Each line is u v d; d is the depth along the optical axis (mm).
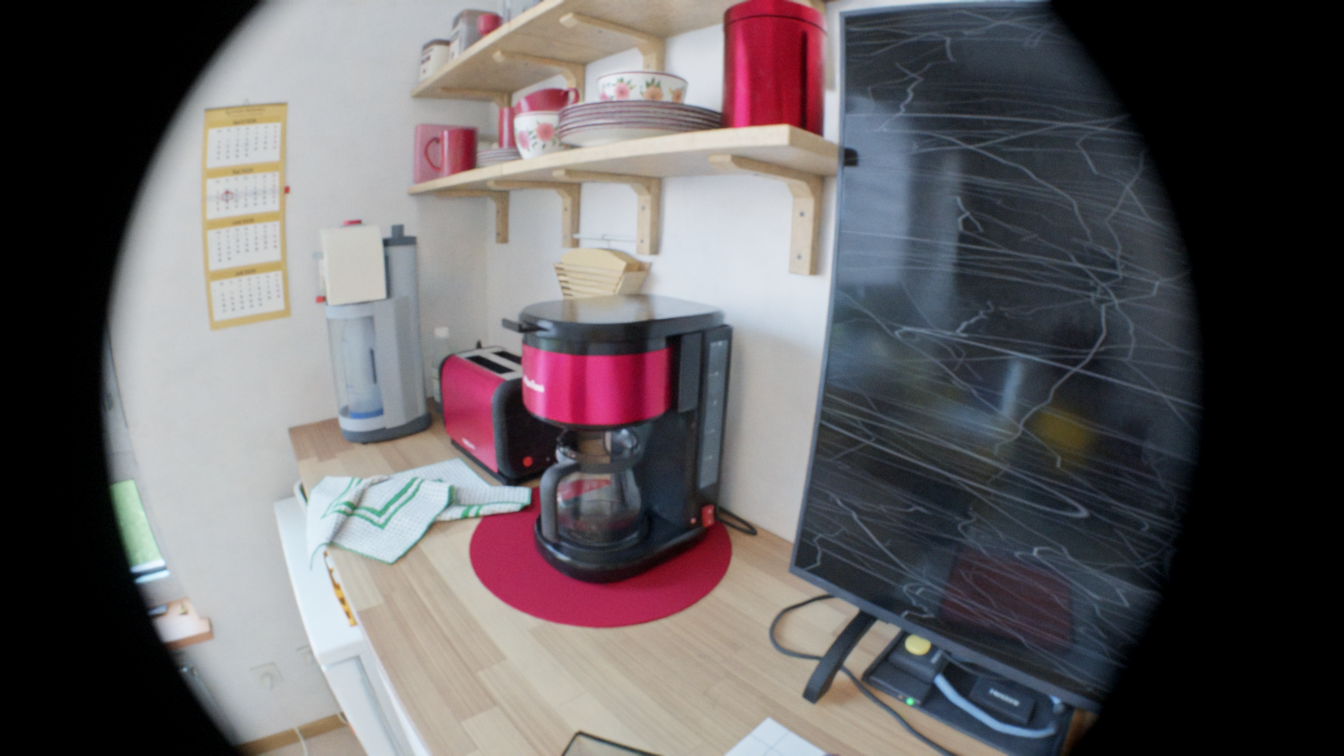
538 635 541
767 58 426
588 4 582
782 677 489
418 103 1045
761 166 514
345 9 840
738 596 621
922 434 423
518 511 788
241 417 945
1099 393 301
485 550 684
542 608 582
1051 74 271
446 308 1249
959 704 404
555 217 1030
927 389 413
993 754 351
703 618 582
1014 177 320
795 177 558
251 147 812
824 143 429
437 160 1066
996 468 375
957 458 401
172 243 748
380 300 1023
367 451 952
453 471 897
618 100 535
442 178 918
